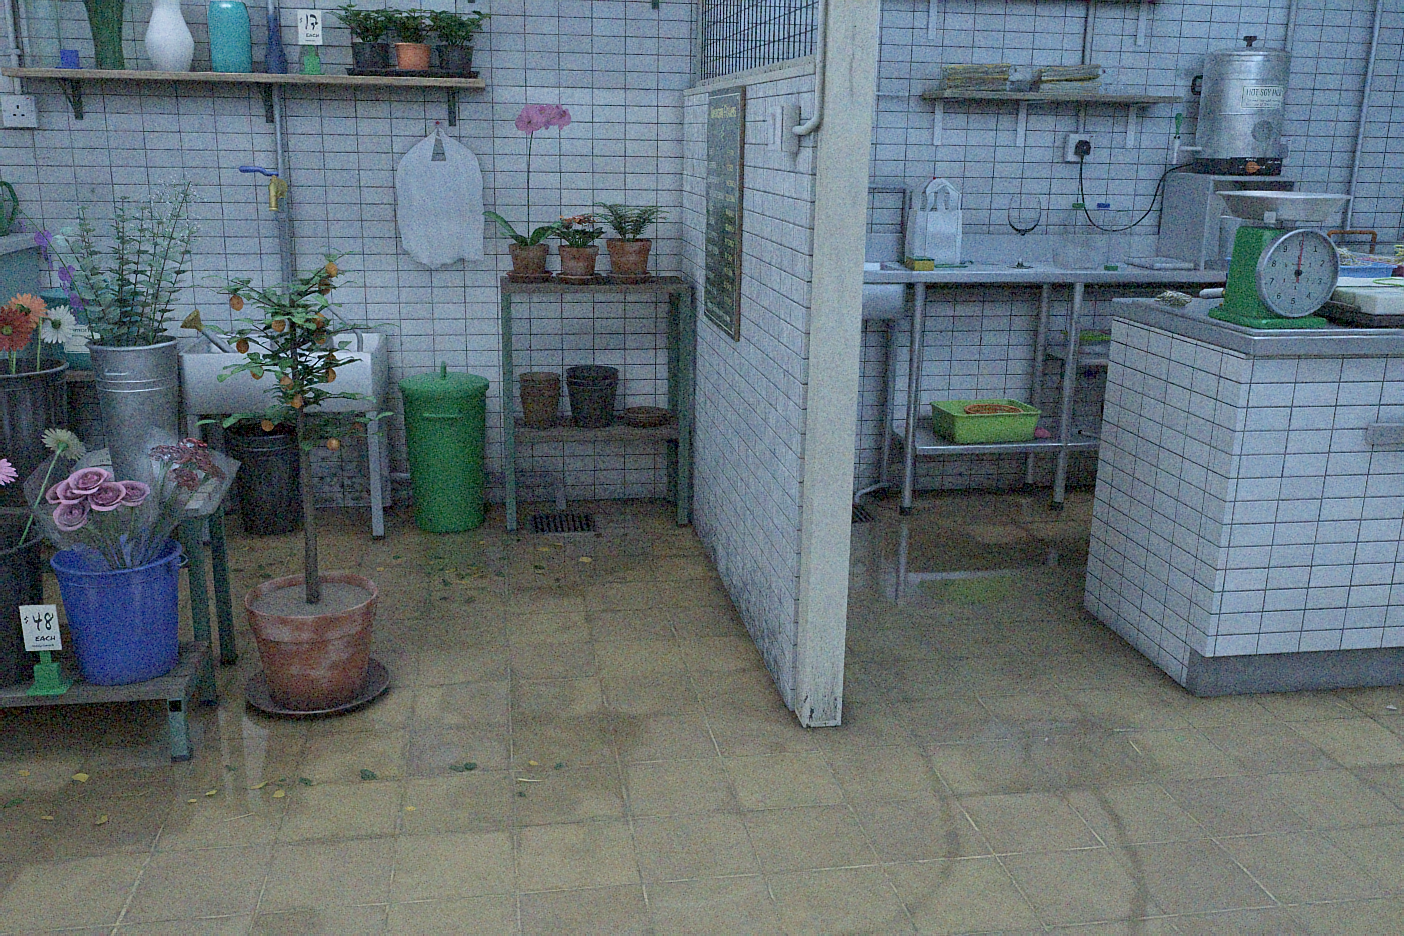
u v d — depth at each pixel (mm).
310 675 2557
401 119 3727
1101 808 2272
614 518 3931
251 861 2061
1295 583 2683
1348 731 2588
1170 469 2813
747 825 2195
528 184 3634
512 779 2337
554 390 3766
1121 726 2592
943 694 2727
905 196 4016
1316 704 2710
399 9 3647
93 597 2286
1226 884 2046
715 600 3254
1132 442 2978
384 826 2172
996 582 3423
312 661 2545
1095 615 3186
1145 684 2795
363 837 2137
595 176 3861
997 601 3282
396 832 2154
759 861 2087
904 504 4006
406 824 2179
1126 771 2407
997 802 2286
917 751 2471
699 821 2205
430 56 3694
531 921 1918
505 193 3830
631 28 3765
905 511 4007
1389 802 2311
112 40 3547
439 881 2015
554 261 3908
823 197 2298
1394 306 2564
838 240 2306
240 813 2205
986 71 3809
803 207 2406
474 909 1945
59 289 3562
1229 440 2584
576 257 3623
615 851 2108
